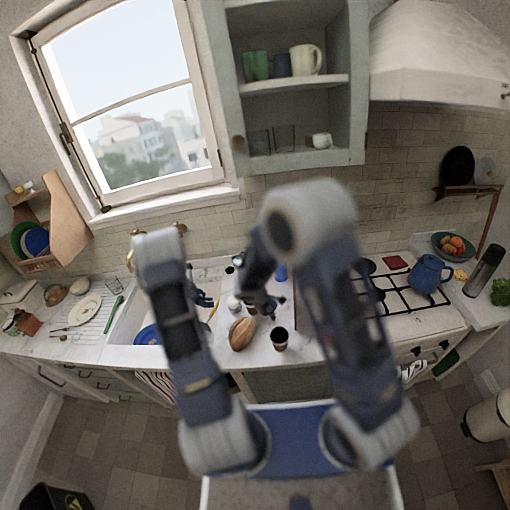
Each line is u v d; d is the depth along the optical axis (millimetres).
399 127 718
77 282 1217
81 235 982
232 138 500
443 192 816
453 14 302
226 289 1046
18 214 862
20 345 916
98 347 865
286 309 893
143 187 973
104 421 1311
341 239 236
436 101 332
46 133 708
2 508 636
